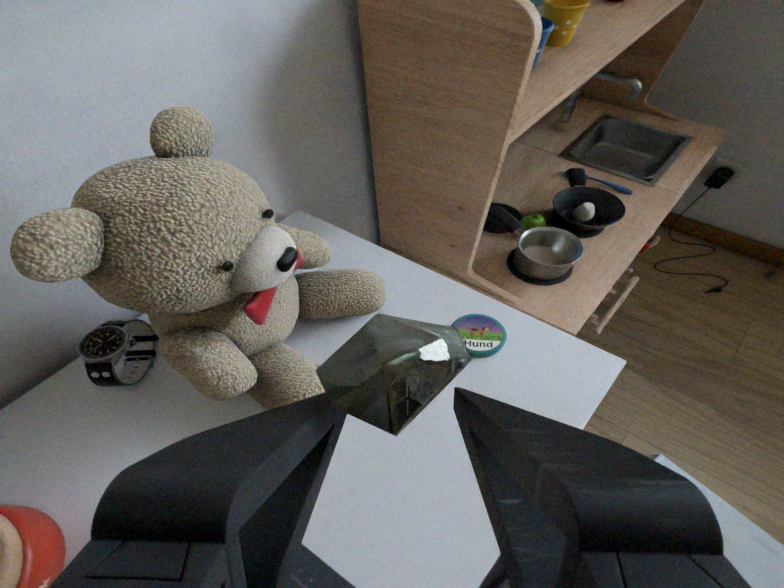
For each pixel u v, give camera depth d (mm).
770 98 1005
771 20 895
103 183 206
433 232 623
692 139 897
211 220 206
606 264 701
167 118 216
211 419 355
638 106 958
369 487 319
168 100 324
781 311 1239
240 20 327
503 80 361
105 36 269
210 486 64
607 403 1091
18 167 278
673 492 62
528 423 95
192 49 314
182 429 350
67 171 302
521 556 86
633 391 1108
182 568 57
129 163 216
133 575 56
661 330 1214
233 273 230
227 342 286
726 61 995
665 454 1012
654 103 1159
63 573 56
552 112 972
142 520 62
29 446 346
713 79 1038
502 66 351
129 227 194
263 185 460
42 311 356
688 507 60
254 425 93
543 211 780
